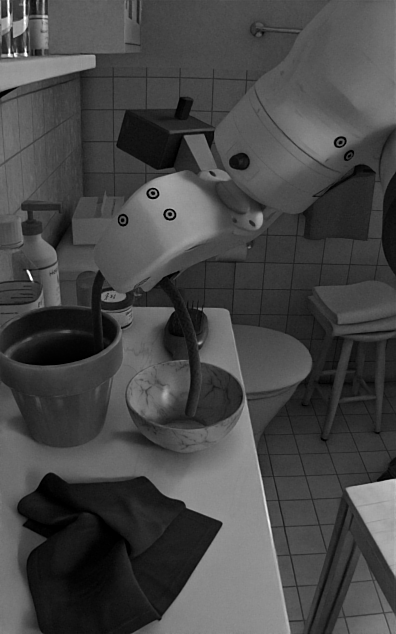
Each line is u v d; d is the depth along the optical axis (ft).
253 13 5.250
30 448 1.926
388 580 2.123
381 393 6.128
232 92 5.610
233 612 1.354
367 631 3.957
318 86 0.998
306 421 6.552
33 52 2.186
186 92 5.591
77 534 1.479
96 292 1.756
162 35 5.316
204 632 1.295
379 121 1.016
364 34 0.913
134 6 3.837
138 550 1.463
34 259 2.554
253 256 6.454
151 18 5.233
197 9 5.212
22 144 3.422
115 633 1.232
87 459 1.894
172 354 2.572
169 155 1.315
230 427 1.844
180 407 2.124
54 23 3.082
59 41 3.134
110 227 1.157
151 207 1.114
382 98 0.970
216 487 1.796
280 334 5.539
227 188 1.337
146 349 2.604
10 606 1.323
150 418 2.038
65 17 3.071
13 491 1.723
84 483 1.628
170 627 1.305
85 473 1.828
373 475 5.686
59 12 3.055
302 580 4.452
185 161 1.336
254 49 5.416
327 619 2.944
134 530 1.495
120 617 1.249
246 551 1.550
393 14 0.878
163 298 6.647
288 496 5.405
